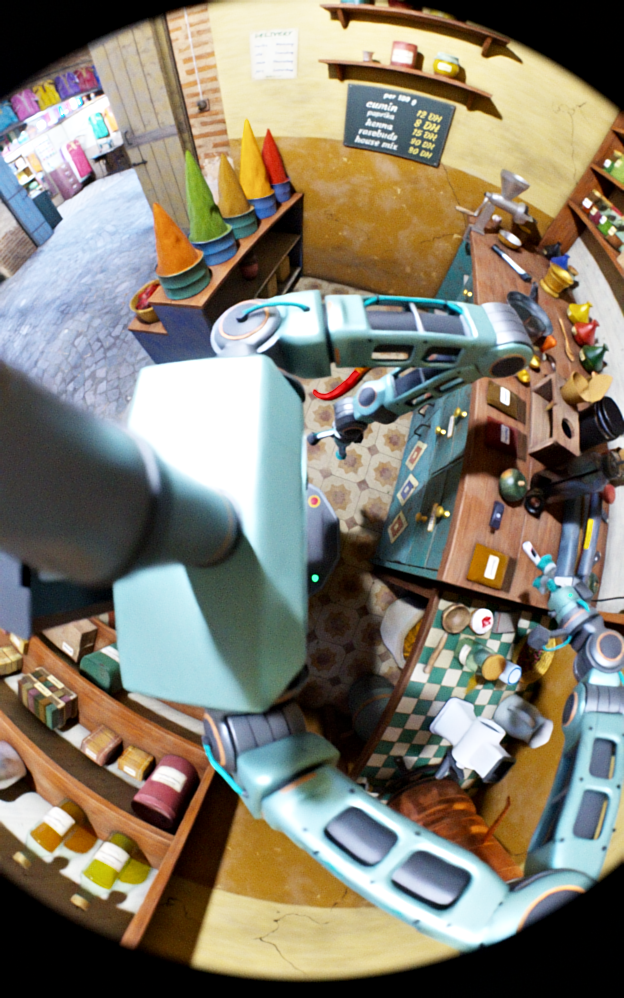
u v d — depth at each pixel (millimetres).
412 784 428
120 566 80
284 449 247
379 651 1231
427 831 94
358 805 131
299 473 257
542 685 534
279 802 139
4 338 1771
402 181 823
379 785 506
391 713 564
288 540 235
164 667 192
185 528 117
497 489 540
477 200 751
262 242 1323
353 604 1283
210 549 163
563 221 568
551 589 322
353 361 337
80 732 452
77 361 1606
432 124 453
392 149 655
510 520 526
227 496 220
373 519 1366
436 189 796
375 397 487
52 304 1808
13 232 1637
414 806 351
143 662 192
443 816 291
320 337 286
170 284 770
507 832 250
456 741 444
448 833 235
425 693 573
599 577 487
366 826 115
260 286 1226
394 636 985
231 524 194
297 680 254
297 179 965
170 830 285
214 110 530
